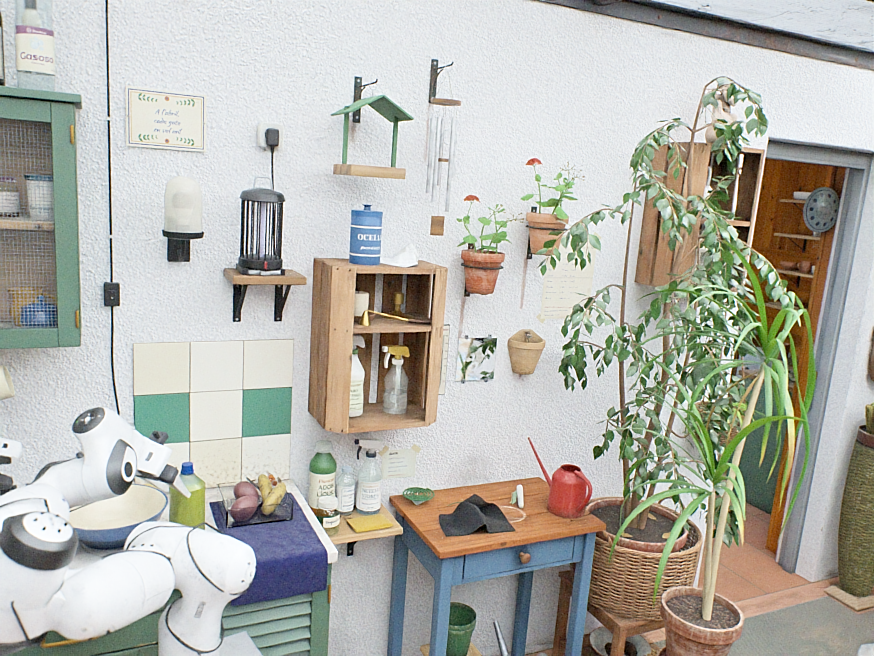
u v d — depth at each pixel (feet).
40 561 3.318
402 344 7.726
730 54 8.782
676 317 6.918
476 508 7.455
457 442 8.287
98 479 4.574
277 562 5.869
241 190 6.688
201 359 6.822
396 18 6.960
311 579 6.012
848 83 9.740
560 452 8.968
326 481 7.312
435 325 6.990
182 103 6.294
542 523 7.596
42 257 6.085
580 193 8.282
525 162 7.897
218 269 6.751
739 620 6.619
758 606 10.971
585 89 8.019
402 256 7.036
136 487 6.435
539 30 7.628
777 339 5.833
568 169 8.143
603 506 8.956
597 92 8.097
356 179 7.131
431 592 8.583
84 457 4.630
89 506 6.258
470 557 7.123
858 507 10.868
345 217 7.161
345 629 8.179
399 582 8.063
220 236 6.696
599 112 8.165
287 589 5.934
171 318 6.665
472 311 8.005
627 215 6.718
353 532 7.257
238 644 5.353
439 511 7.699
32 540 3.316
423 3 7.040
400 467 8.024
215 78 6.393
